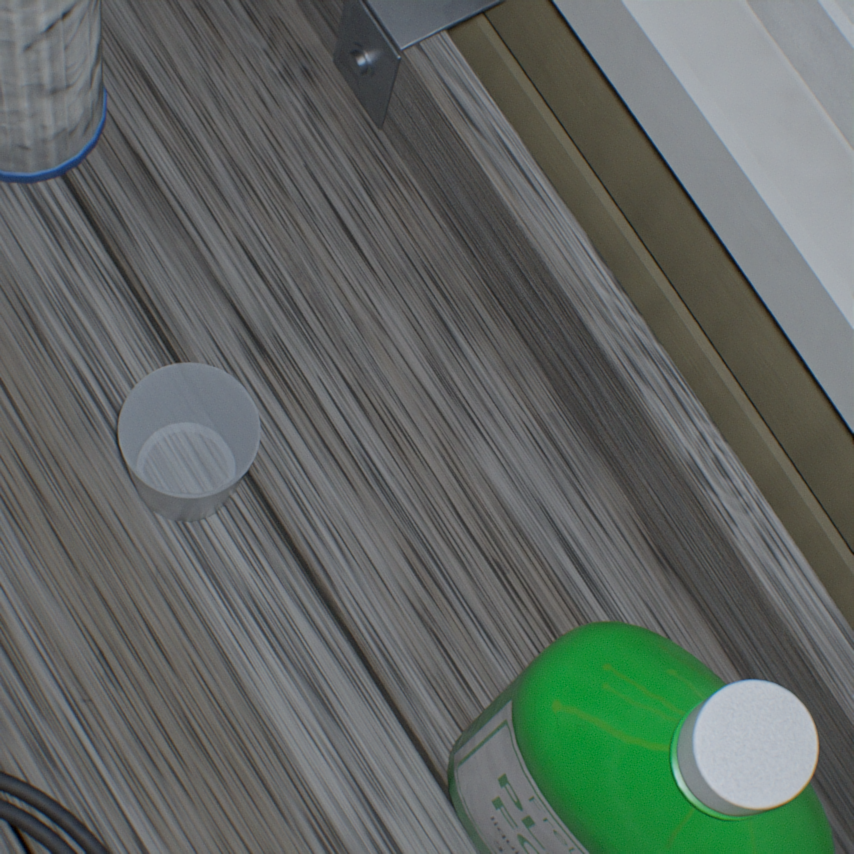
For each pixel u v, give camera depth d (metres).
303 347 0.773
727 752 0.512
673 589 0.764
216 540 0.745
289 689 0.732
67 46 0.690
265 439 0.759
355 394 0.770
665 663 0.567
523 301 0.761
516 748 0.598
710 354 0.814
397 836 0.721
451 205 0.777
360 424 0.766
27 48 0.676
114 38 0.801
